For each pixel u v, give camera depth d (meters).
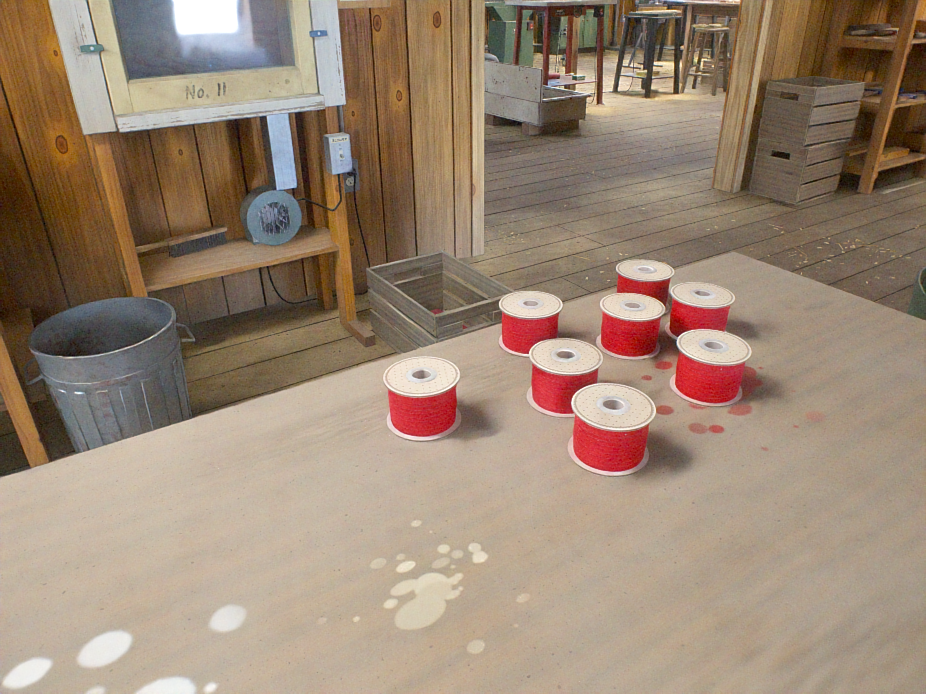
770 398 0.612
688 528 0.470
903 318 0.749
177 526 0.478
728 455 0.541
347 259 2.286
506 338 0.689
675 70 6.896
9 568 0.444
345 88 2.421
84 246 2.167
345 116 2.463
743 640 0.390
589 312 0.771
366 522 0.480
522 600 0.418
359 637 0.396
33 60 1.901
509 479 0.519
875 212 3.525
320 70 1.963
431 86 2.598
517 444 0.557
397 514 0.486
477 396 0.621
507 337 0.687
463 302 2.606
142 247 2.088
